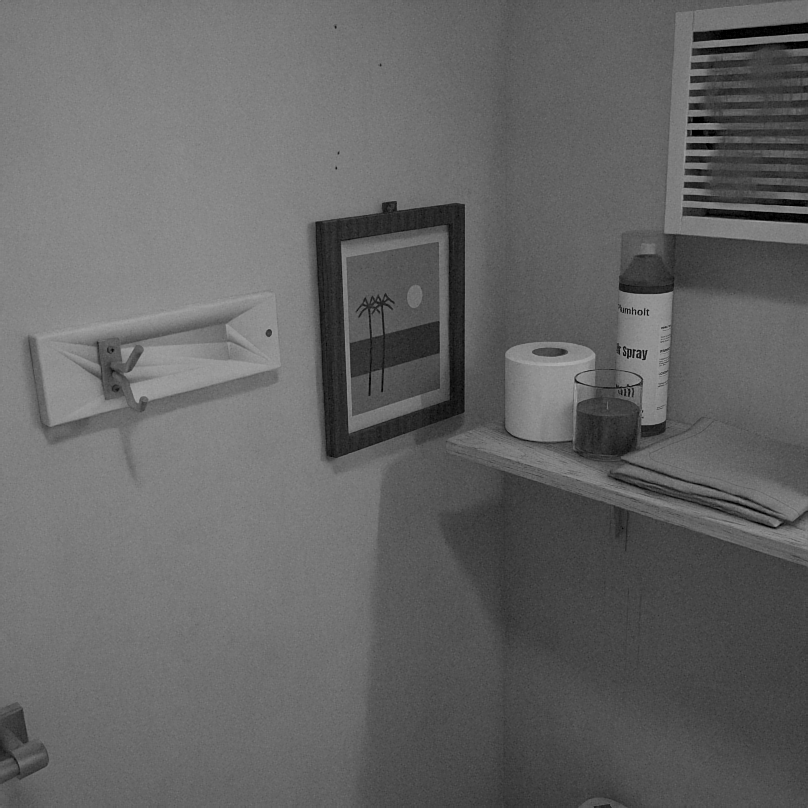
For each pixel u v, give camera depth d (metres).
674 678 1.324
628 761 1.423
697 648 1.284
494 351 1.389
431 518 1.362
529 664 1.528
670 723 1.348
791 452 1.035
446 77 1.209
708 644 1.270
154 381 0.972
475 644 1.501
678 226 1.069
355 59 1.099
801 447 1.048
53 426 0.905
